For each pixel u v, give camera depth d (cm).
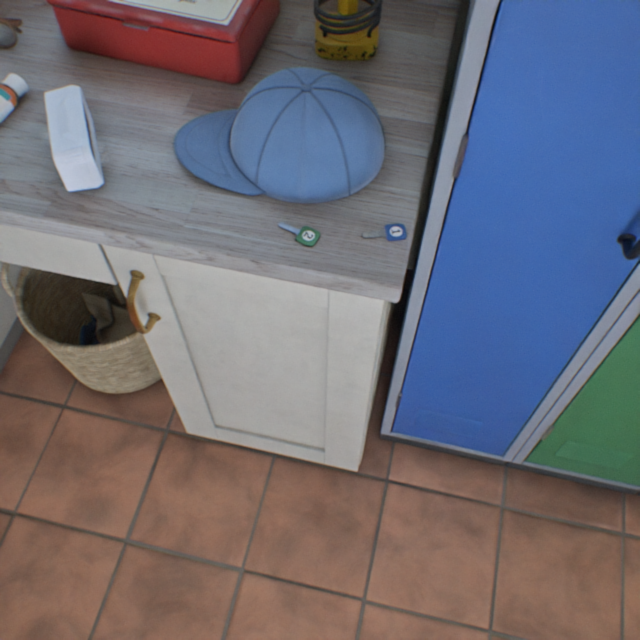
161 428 153.2
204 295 94.0
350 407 113.1
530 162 72.2
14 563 137.9
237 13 88.2
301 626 132.2
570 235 80.3
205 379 119.2
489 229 82.6
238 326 99.4
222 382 118.6
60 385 158.2
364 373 101.2
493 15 59.1
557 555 139.3
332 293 84.5
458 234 84.7
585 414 117.3
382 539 140.7
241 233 80.6
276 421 128.7
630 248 76.6
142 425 153.6
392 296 78.1
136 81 93.9
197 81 94.0
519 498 145.3
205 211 82.2
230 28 86.6
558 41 59.7
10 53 96.7
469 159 73.8
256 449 150.8
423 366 116.0
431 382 120.4
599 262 83.1
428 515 143.3
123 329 153.9
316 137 77.4
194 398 126.1
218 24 87.0
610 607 134.3
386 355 162.7
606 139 67.4
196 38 88.3
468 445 140.5
